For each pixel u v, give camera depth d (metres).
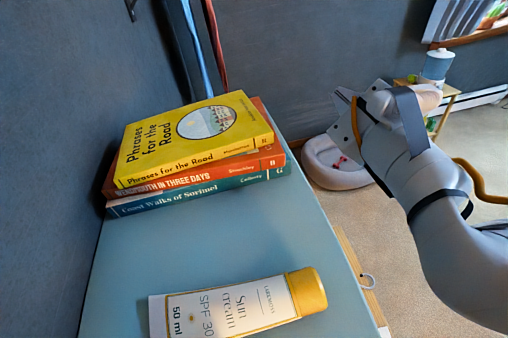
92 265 0.184
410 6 1.234
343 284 0.131
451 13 1.134
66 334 0.134
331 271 0.139
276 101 1.720
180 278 0.160
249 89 1.632
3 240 0.111
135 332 0.137
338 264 0.141
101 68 0.286
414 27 1.333
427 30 1.217
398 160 0.200
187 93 1.211
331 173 1.524
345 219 1.434
